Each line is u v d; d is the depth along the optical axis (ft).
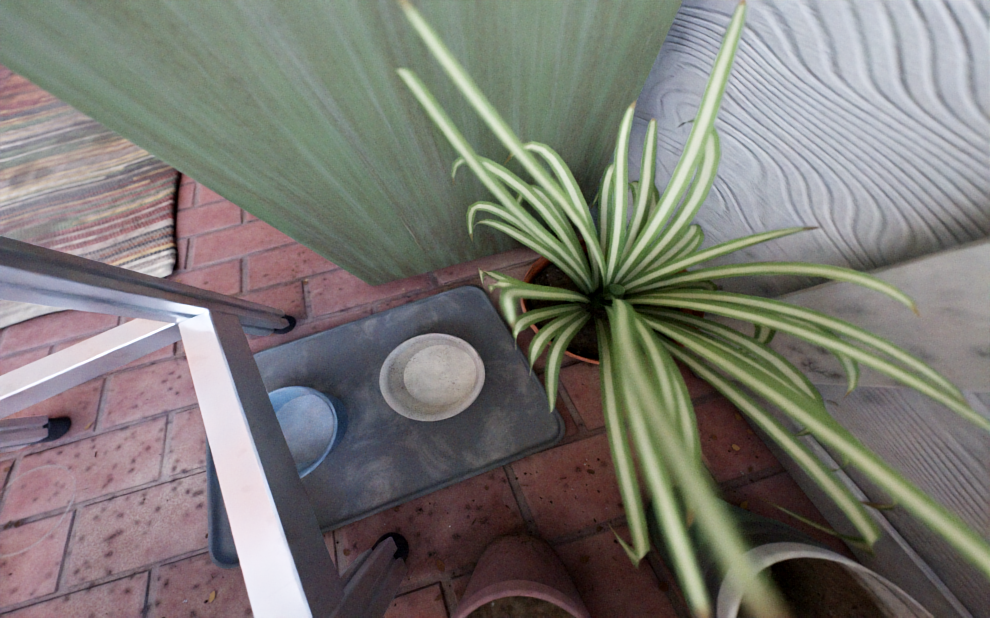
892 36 0.432
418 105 0.637
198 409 1.271
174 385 1.334
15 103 2.818
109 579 1.019
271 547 0.671
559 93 0.706
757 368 0.558
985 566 0.262
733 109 0.676
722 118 0.707
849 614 0.637
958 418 0.549
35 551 1.071
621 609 0.878
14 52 0.403
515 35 0.557
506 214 0.770
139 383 1.353
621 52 0.649
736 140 0.700
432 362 1.252
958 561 0.654
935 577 0.706
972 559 0.265
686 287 0.759
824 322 0.483
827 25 0.487
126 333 0.982
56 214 1.971
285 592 0.632
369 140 0.686
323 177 0.752
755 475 1.009
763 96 0.612
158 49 0.440
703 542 0.677
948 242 0.468
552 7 0.529
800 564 0.734
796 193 0.633
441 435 1.131
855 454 0.339
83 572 1.028
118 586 1.003
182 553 1.031
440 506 1.034
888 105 0.464
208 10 0.416
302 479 1.098
